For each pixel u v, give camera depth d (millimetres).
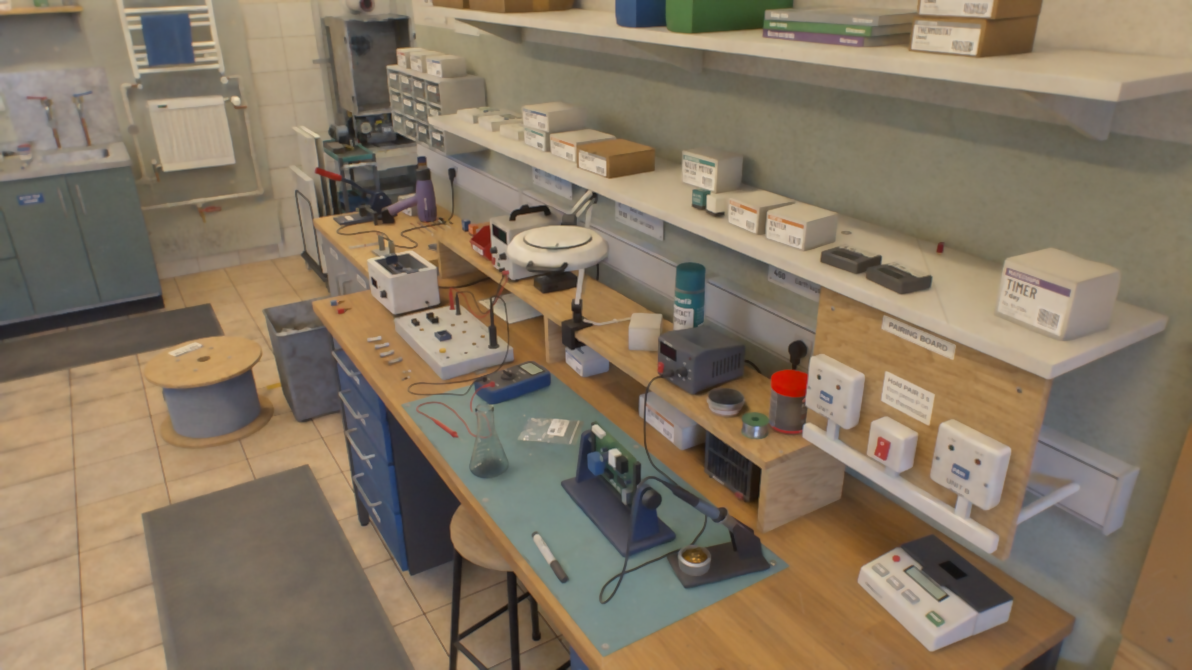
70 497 3079
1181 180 1034
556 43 2283
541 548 1443
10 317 4312
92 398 3780
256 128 5152
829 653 1235
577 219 1623
